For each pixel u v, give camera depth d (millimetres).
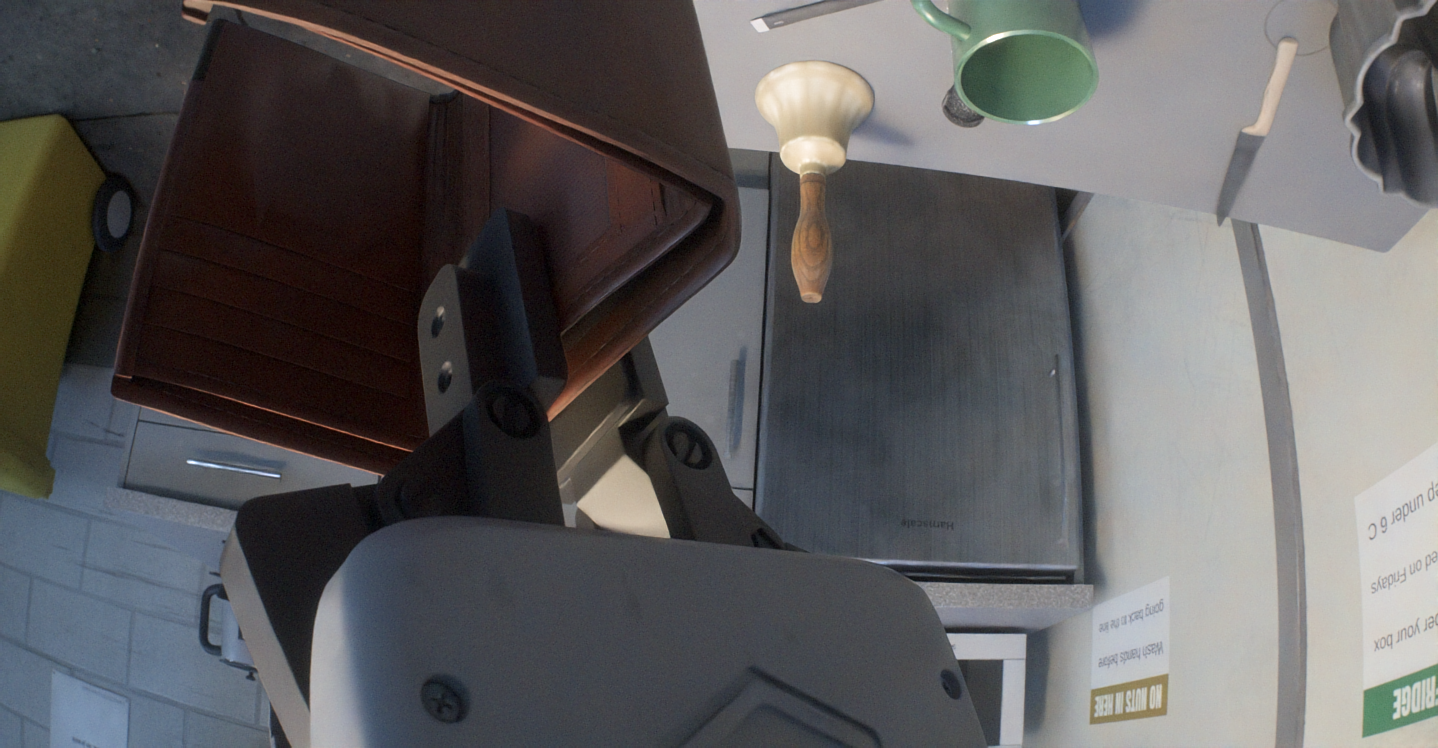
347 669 88
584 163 168
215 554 1714
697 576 120
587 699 98
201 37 1601
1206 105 603
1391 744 677
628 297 160
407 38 99
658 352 1656
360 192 201
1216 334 1243
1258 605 1038
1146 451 1455
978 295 1687
